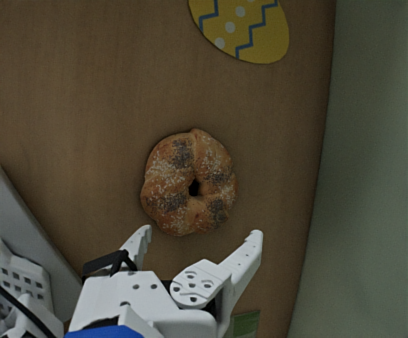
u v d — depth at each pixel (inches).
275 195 12.96
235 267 6.61
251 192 12.42
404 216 9.96
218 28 10.42
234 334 13.39
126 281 5.46
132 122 9.96
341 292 12.41
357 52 11.74
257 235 7.83
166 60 10.00
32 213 9.17
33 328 6.70
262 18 11.03
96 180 9.84
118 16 9.08
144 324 4.42
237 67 11.10
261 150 12.22
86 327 4.31
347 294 12.11
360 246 11.67
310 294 14.12
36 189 9.09
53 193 9.34
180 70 10.26
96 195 9.93
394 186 10.37
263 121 12.00
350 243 12.14
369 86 11.30
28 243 8.61
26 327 6.46
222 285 5.56
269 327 14.56
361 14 11.40
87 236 10.05
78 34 8.71
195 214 10.38
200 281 5.48
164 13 9.64
